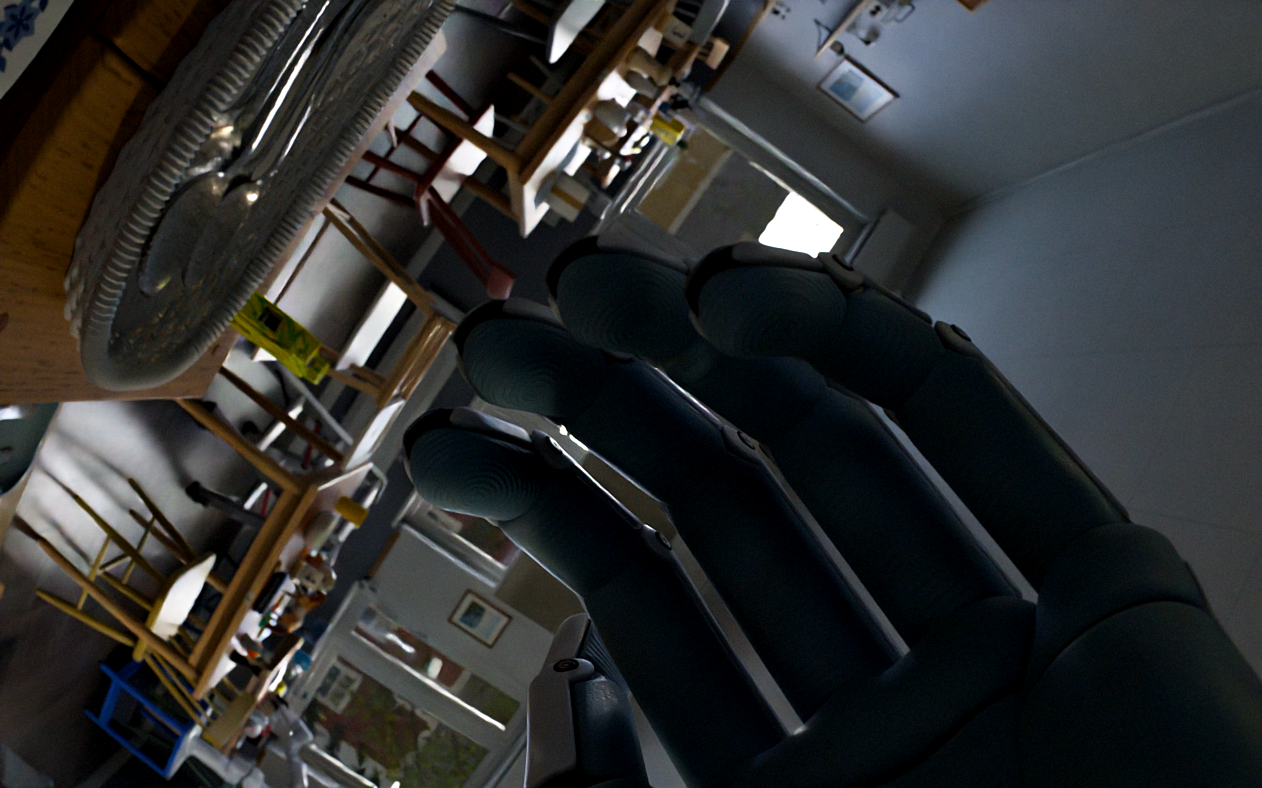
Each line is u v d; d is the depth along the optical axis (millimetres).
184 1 238
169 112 260
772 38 4705
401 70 406
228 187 331
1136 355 2514
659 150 5275
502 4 3226
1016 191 4405
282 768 4841
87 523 2389
